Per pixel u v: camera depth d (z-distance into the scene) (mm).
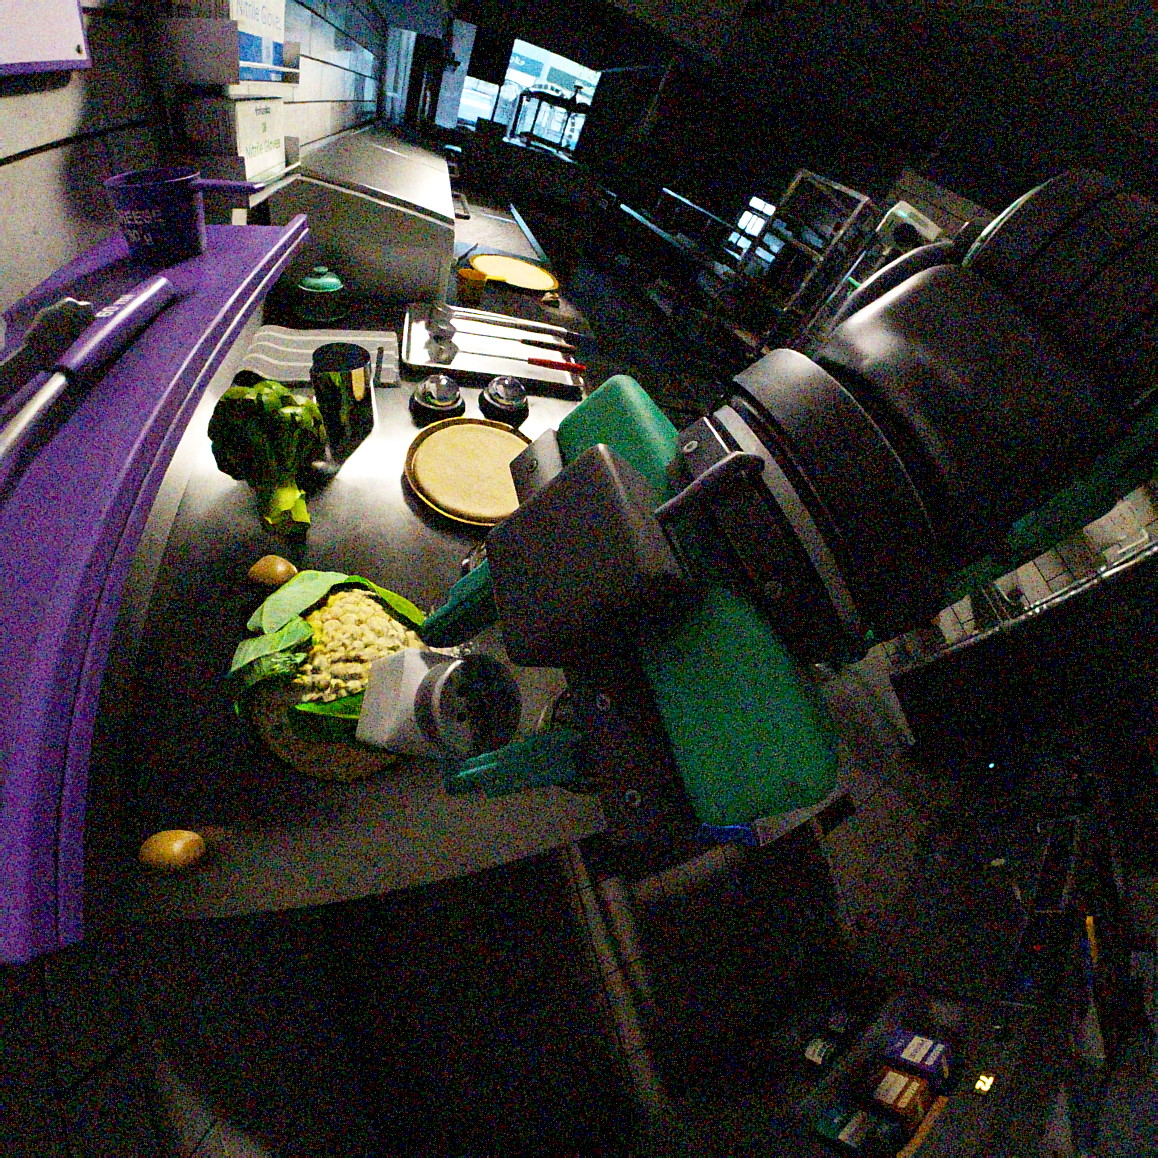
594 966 909
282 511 346
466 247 1060
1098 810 916
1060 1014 357
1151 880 682
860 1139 389
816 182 1226
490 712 137
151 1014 163
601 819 363
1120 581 2115
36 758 55
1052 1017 350
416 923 832
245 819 248
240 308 181
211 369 160
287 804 269
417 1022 687
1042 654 2770
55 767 60
